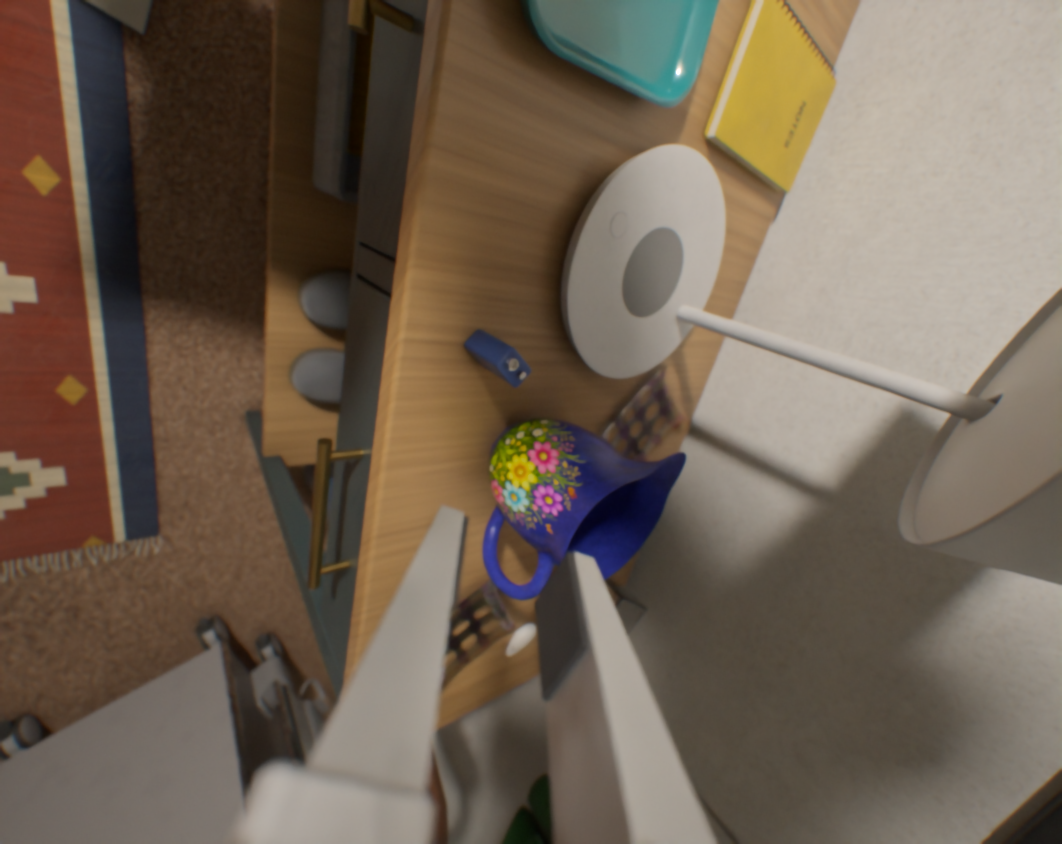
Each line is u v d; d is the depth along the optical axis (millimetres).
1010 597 370
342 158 592
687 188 362
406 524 363
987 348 373
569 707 107
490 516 381
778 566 511
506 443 353
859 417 444
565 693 111
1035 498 158
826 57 401
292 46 638
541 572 331
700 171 362
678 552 610
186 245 833
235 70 772
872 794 452
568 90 287
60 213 722
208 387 952
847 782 468
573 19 264
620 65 294
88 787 895
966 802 398
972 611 388
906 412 416
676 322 432
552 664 118
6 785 909
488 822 1032
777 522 509
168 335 875
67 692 1051
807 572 488
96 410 855
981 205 372
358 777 65
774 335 363
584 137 307
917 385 295
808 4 376
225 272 884
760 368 515
